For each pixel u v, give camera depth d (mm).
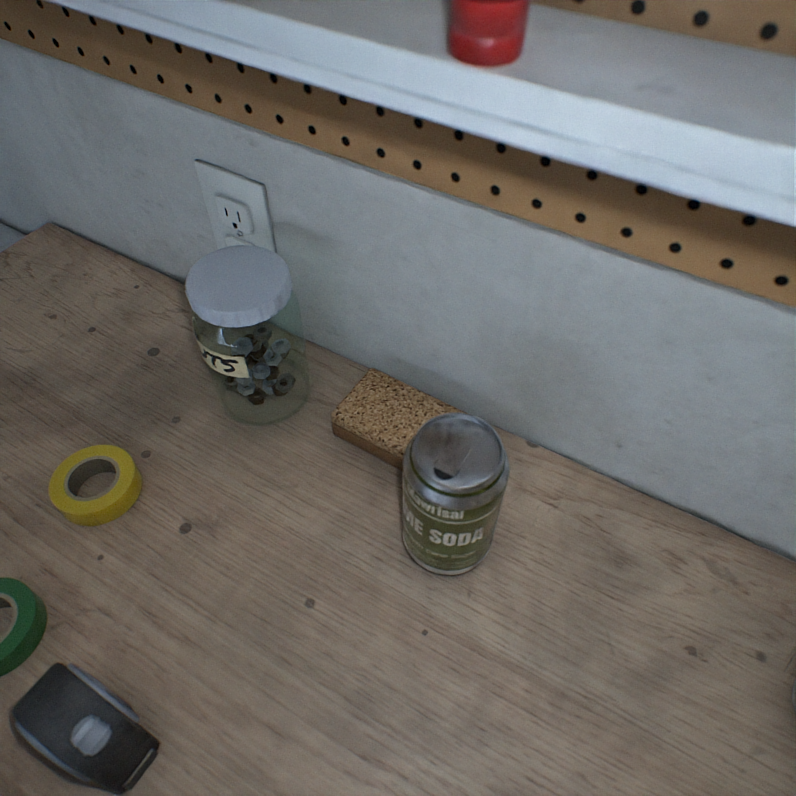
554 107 214
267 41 257
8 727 406
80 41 465
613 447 500
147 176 580
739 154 195
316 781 386
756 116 227
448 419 407
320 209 490
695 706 412
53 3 453
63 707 350
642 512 498
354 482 515
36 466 525
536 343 467
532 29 273
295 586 461
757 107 231
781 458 423
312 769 390
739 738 402
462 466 384
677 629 442
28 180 700
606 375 453
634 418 467
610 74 247
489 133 233
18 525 492
